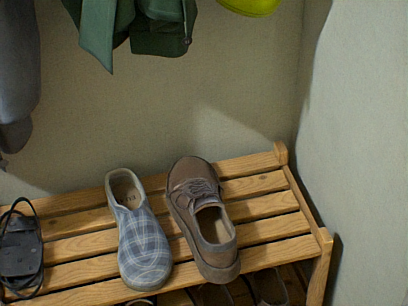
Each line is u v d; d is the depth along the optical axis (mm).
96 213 1507
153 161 1585
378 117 1177
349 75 1258
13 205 1463
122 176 1540
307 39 1424
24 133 1336
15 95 1152
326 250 1433
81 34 1162
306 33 1423
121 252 1382
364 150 1260
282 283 1613
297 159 1641
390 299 1280
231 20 1381
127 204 1506
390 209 1203
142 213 1408
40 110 1405
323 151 1463
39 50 1207
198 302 1609
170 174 1526
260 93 1532
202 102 1505
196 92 1482
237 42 1421
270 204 1519
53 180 1543
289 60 1490
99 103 1433
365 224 1323
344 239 1447
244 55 1449
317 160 1510
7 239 1452
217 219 1449
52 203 1528
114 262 1418
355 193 1340
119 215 1437
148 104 1469
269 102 1557
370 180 1260
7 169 1487
